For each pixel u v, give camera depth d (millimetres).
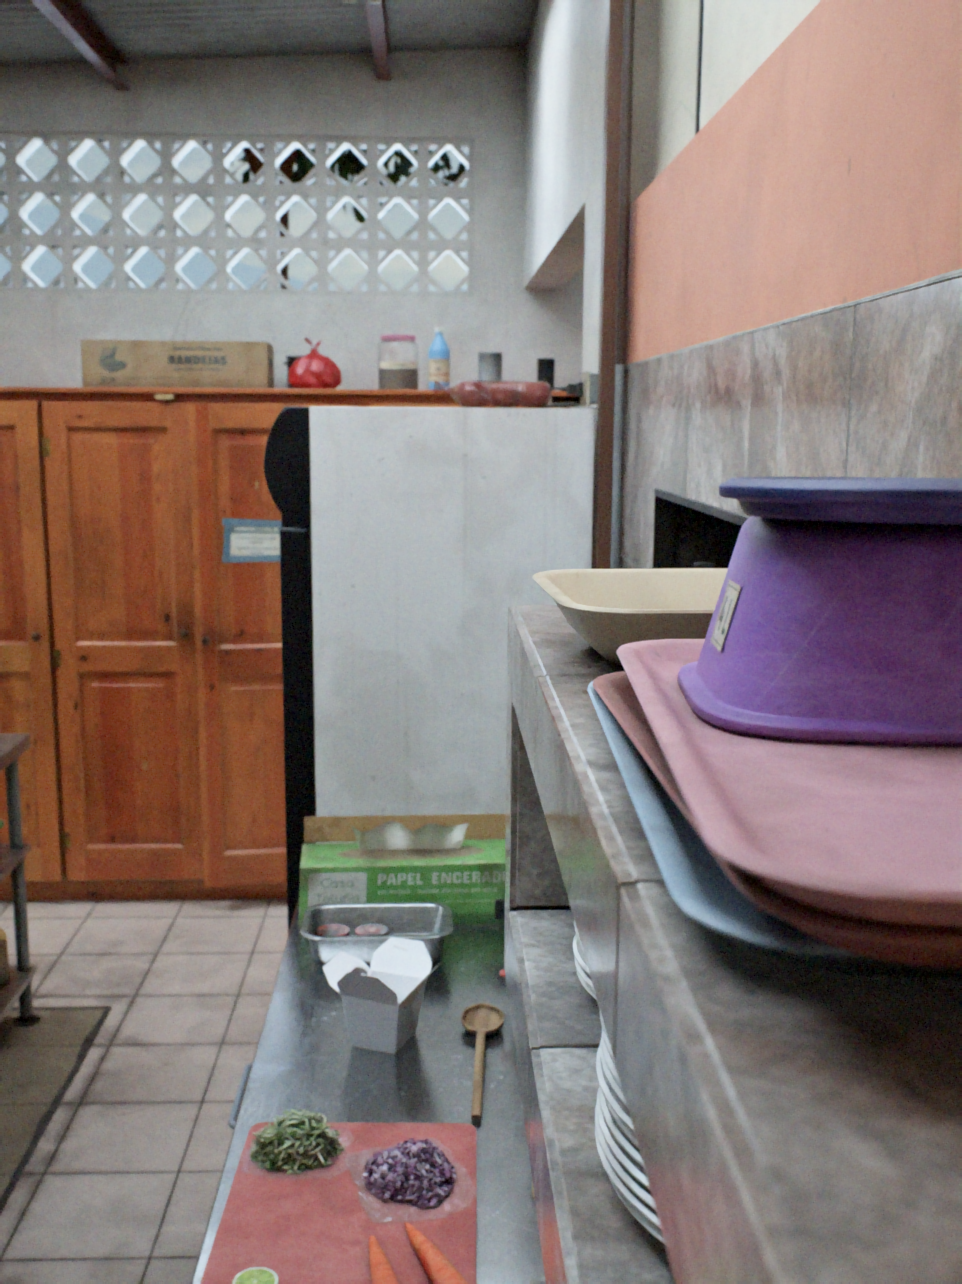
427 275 5108
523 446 2473
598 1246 627
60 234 5030
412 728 2562
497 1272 1430
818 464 1206
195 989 4177
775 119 1387
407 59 4941
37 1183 3115
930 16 955
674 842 425
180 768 4804
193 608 4699
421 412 2454
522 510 2494
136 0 4225
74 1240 2901
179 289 5083
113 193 5010
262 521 4606
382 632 2526
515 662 978
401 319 5110
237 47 4820
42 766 4781
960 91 901
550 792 689
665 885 430
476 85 4967
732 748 491
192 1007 4050
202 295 5065
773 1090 299
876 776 448
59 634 4697
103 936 4598
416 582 2511
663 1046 351
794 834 377
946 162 926
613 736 565
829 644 508
